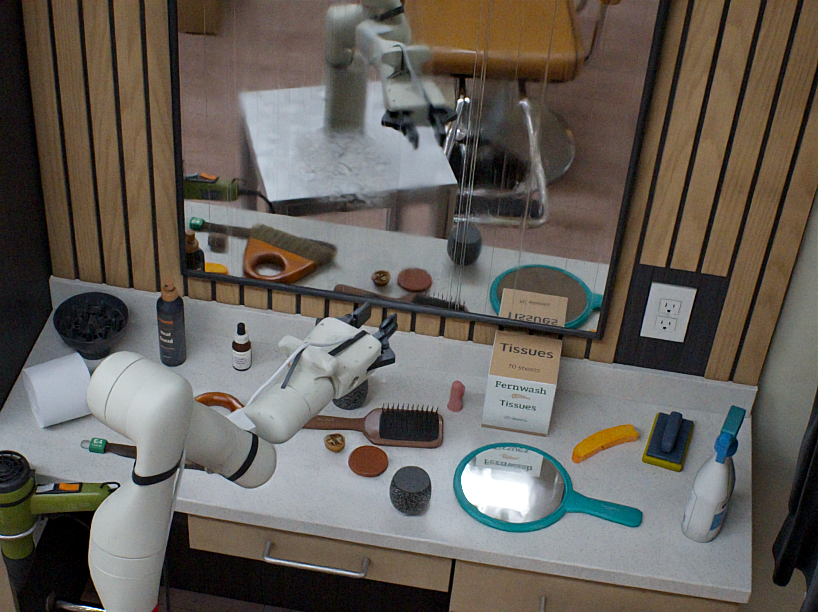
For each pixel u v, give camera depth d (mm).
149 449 1625
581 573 2272
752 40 2062
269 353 2570
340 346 2072
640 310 2426
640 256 2352
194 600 3127
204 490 2324
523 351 2435
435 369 2566
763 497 2703
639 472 2416
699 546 2304
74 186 2433
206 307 2554
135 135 2342
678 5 2039
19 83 2275
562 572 2278
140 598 1749
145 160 2373
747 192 2229
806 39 2040
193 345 2572
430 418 2454
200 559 3062
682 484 2402
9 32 2195
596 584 2310
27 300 2481
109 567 1716
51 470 2330
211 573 3088
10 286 2386
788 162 2181
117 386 1618
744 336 2427
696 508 2264
